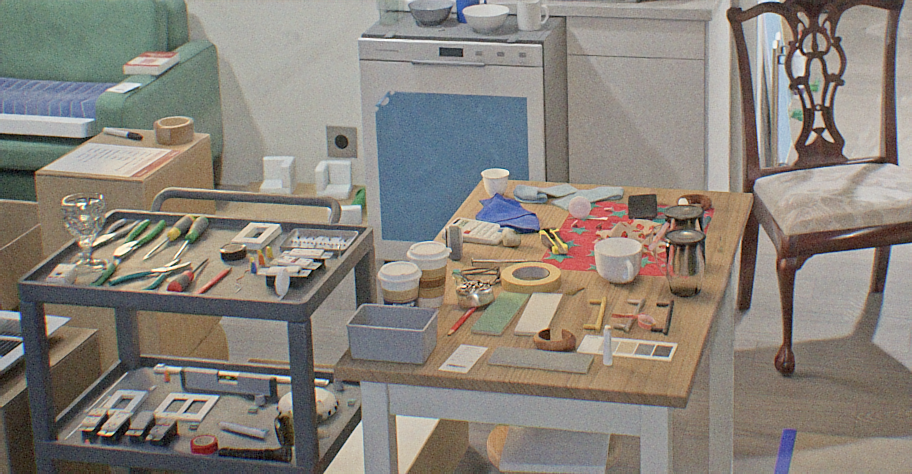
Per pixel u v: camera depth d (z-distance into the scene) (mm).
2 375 3744
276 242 3750
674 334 3482
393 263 3554
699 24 5502
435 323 3427
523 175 5421
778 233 4936
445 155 5464
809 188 5083
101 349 4339
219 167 6746
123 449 3549
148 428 3647
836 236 4923
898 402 4826
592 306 3628
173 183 4365
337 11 6464
